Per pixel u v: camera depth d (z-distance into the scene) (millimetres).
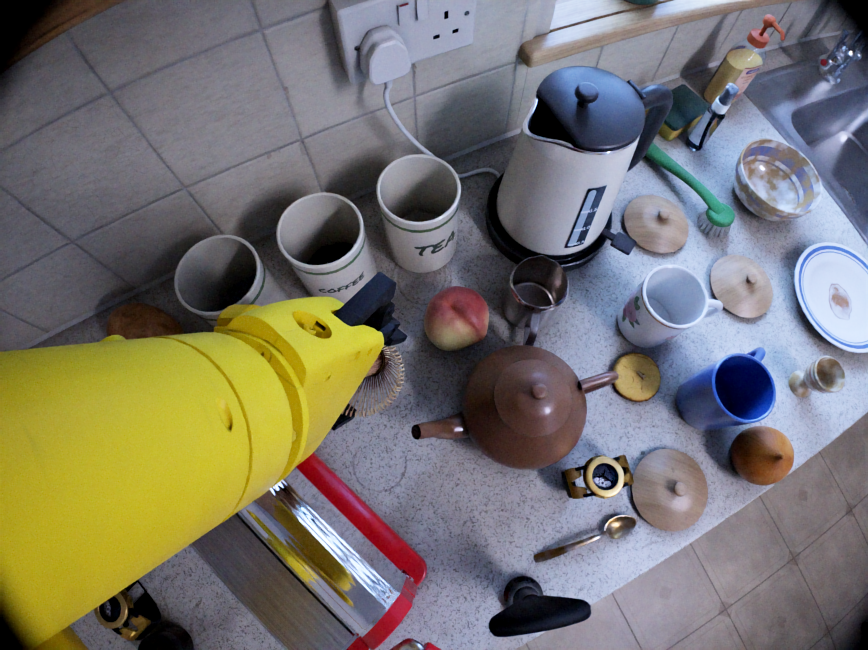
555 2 519
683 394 558
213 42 378
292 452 191
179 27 350
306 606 377
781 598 1297
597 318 614
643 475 538
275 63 428
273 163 544
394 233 551
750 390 531
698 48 712
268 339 195
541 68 606
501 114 659
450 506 538
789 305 624
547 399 446
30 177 391
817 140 935
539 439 458
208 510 135
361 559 362
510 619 402
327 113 515
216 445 136
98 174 434
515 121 689
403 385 583
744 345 604
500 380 467
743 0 600
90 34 314
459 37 463
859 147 942
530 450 467
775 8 684
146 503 108
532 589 483
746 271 614
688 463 542
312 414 218
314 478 533
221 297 595
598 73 465
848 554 1332
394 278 630
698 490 527
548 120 560
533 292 624
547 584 511
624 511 537
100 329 603
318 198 530
